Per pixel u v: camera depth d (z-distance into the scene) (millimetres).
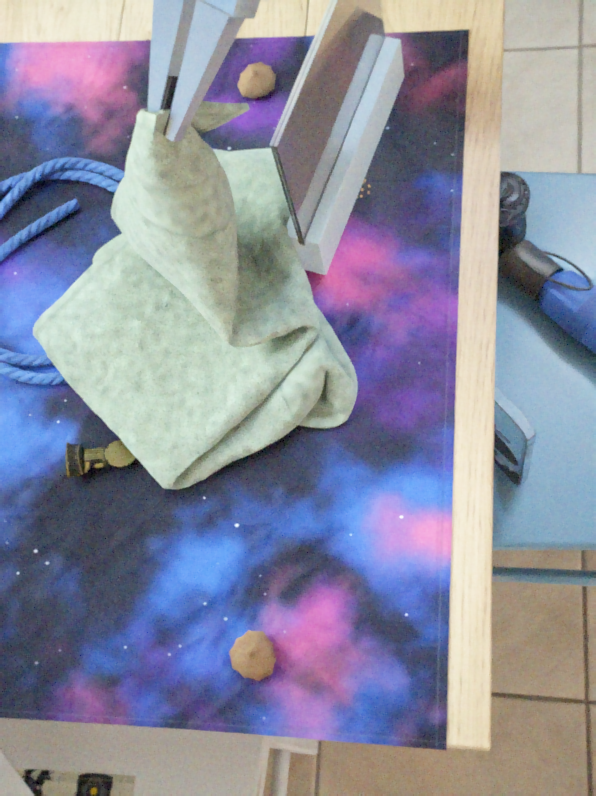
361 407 791
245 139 887
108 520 789
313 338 763
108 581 773
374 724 713
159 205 671
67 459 790
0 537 797
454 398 782
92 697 747
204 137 893
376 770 1415
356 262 833
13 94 937
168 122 620
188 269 712
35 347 848
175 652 749
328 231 803
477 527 749
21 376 832
